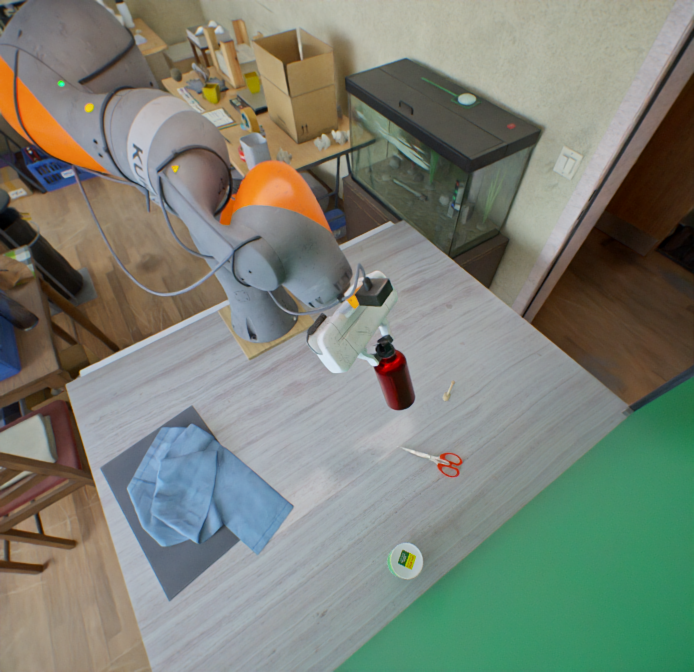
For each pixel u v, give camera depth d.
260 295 1.047
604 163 1.150
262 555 0.872
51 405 1.528
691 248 2.394
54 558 1.648
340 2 1.793
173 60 3.261
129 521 0.917
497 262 1.722
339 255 0.519
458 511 0.911
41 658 1.460
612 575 0.272
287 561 0.863
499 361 1.136
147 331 2.313
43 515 1.746
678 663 0.160
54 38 0.453
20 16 0.449
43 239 2.210
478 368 1.125
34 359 1.308
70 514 1.745
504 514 0.905
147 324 2.343
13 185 3.002
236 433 1.035
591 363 2.103
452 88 1.410
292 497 0.939
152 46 2.818
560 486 0.787
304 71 1.751
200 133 0.463
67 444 1.437
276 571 0.853
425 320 1.228
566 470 0.940
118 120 0.452
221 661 0.769
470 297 1.276
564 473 0.918
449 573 0.806
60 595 1.572
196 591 0.837
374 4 1.620
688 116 1.960
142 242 2.760
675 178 2.146
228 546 0.881
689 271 2.447
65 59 0.464
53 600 1.563
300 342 1.194
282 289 1.137
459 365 1.132
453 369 1.126
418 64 1.531
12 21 0.451
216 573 0.854
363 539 0.884
